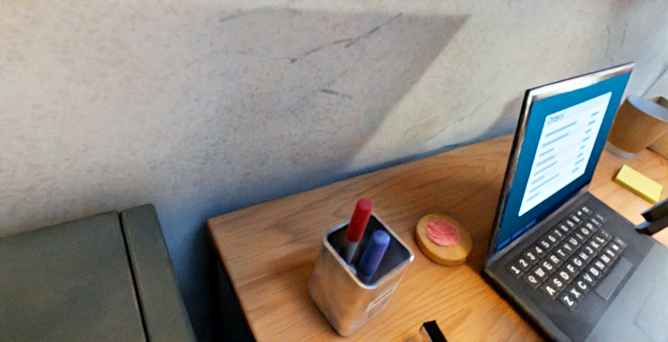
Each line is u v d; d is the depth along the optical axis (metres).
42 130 0.279
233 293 0.371
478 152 0.671
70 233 0.303
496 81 0.620
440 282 0.427
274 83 0.369
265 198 0.482
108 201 0.352
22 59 0.244
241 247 0.400
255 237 0.414
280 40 0.341
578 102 0.437
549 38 0.624
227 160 0.402
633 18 0.769
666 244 0.590
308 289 0.370
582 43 0.710
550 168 0.457
